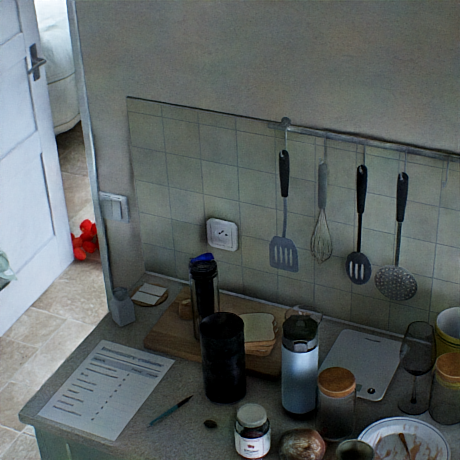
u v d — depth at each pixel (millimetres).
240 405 2169
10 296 3837
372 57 1998
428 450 2013
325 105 2111
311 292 2404
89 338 2392
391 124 2063
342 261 2309
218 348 2075
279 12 2037
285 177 2170
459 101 1963
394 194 2143
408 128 2050
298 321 2019
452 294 2217
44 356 3724
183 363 2299
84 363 2310
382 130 2081
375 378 2199
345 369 2029
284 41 2070
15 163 3694
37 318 3930
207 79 2212
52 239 4068
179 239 2506
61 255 4157
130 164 2455
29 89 3705
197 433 2098
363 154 2123
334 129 2134
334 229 2268
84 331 3848
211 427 2102
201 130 2285
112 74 2325
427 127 2028
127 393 2215
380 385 2178
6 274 3728
